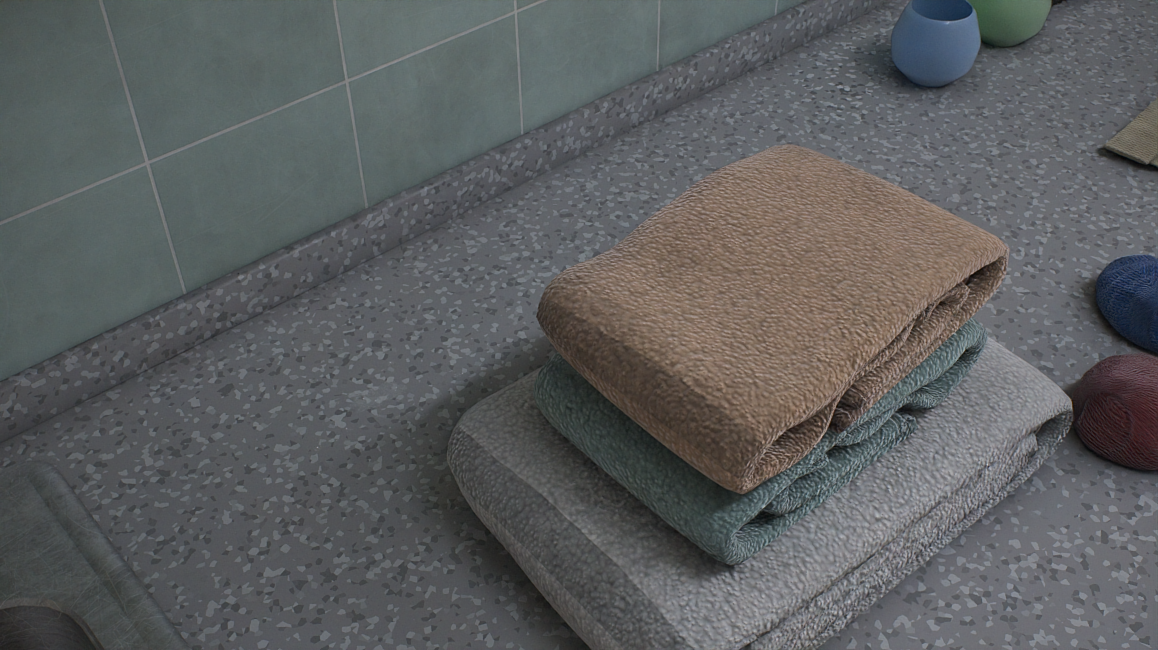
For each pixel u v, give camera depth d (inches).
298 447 32.43
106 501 31.15
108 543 30.00
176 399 33.81
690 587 25.71
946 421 29.14
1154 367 31.77
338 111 34.96
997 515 30.47
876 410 26.67
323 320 36.15
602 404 27.04
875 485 27.69
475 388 33.98
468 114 38.31
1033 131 43.05
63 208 30.83
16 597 28.91
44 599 28.87
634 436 26.37
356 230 37.20
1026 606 28.48
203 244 34.16
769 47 46.29
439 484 31.43
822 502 26.95
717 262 26.82
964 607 28.48
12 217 30.06
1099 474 31.41
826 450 25.86
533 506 27.77
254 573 29.44
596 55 40.79
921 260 26.64
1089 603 28.52
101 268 32.40
